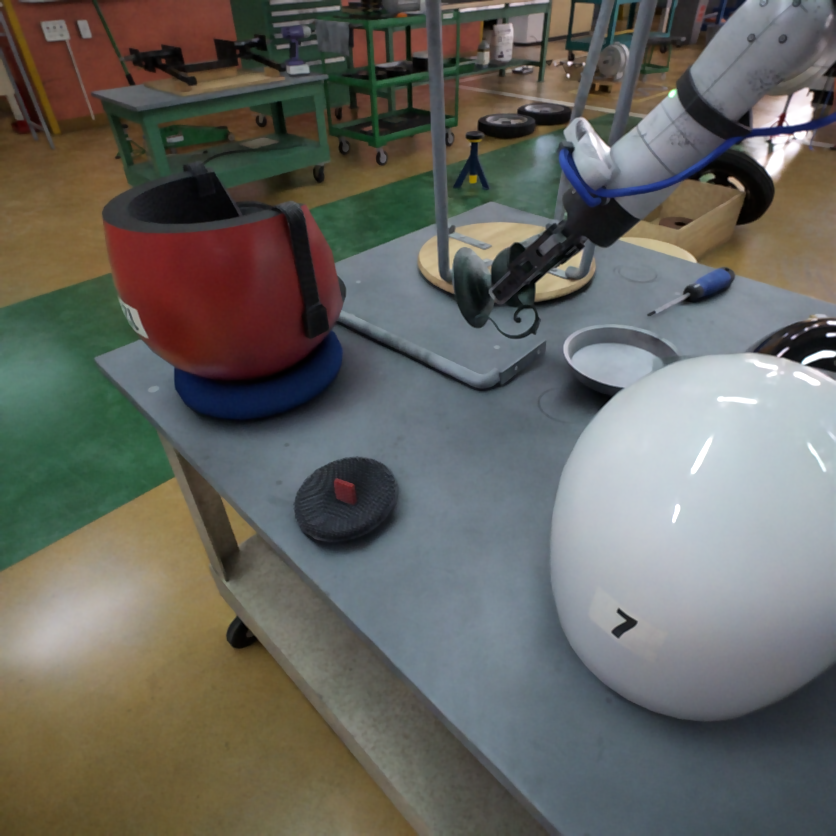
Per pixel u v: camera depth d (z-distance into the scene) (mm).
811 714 429
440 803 815
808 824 376
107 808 1021
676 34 8566
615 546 369
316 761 1074
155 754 1088
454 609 503
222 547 1135
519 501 600
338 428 697
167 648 1254
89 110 5014
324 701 928
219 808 1018
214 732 1117
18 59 4152
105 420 1873
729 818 379
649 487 360
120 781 1054
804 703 436
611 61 5847
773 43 438
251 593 1088
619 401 431
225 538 1130
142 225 559
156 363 815
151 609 1330
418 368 793
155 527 1520
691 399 378
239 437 687
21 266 2825
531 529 570
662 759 407
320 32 3632
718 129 492
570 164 538
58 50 4687
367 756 870
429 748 871
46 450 1764
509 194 3516
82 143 4670
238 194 3611
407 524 578
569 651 471
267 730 1118
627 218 564
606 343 807
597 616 396
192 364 634
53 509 1575
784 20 429
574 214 577
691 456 353
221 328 597
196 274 561
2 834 993
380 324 888
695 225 2497
